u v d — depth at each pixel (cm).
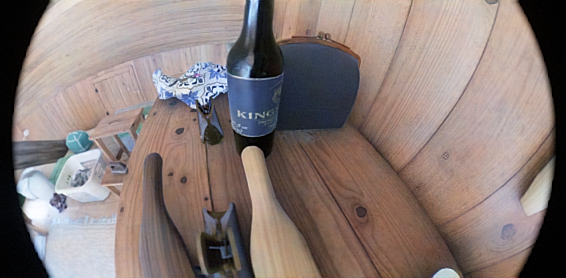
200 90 24.6
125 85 104.3
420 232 12.7
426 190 15.4
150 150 16.9
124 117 61.2
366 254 11.4
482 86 6.7
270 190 12.2
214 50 133.1
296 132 24.0
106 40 46.4
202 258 6.5
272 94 12.9
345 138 24.6
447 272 6.4
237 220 11.5
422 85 14.2
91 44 38.0
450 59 9.5
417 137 16.4
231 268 7.5
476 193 8.1
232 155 18.9
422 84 14.1
